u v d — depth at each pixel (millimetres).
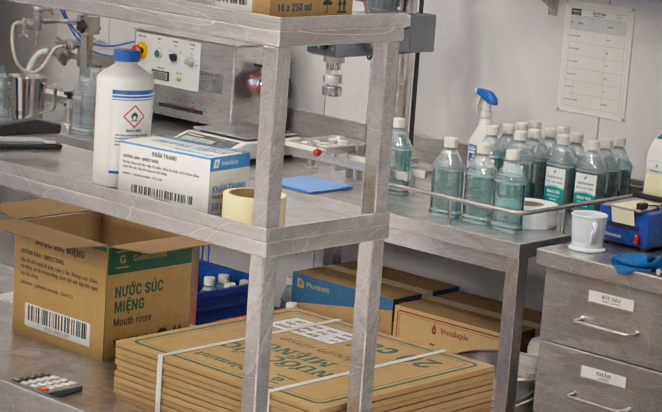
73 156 3543
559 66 5595
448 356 3545
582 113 5553
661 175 4896
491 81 5766
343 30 2977
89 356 3772
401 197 5302
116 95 3237
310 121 6183
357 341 3168
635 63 5420
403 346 3592
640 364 4633
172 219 3071
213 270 6202
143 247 3693
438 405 3397
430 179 5604
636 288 4620
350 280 5844
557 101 5608
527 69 5673
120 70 3246
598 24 5487
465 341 5433
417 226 5021
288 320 3722
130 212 3137
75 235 3769
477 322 5447
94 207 3195
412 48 5627
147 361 3443
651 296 4594
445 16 5860
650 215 4781
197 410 3367
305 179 5424
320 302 5847
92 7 3152
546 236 4916
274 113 2907
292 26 2894
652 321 4598
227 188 3124
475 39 5791
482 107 5798
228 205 3034
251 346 2983
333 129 6119
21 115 6101
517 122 5393
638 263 4609
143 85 3247
